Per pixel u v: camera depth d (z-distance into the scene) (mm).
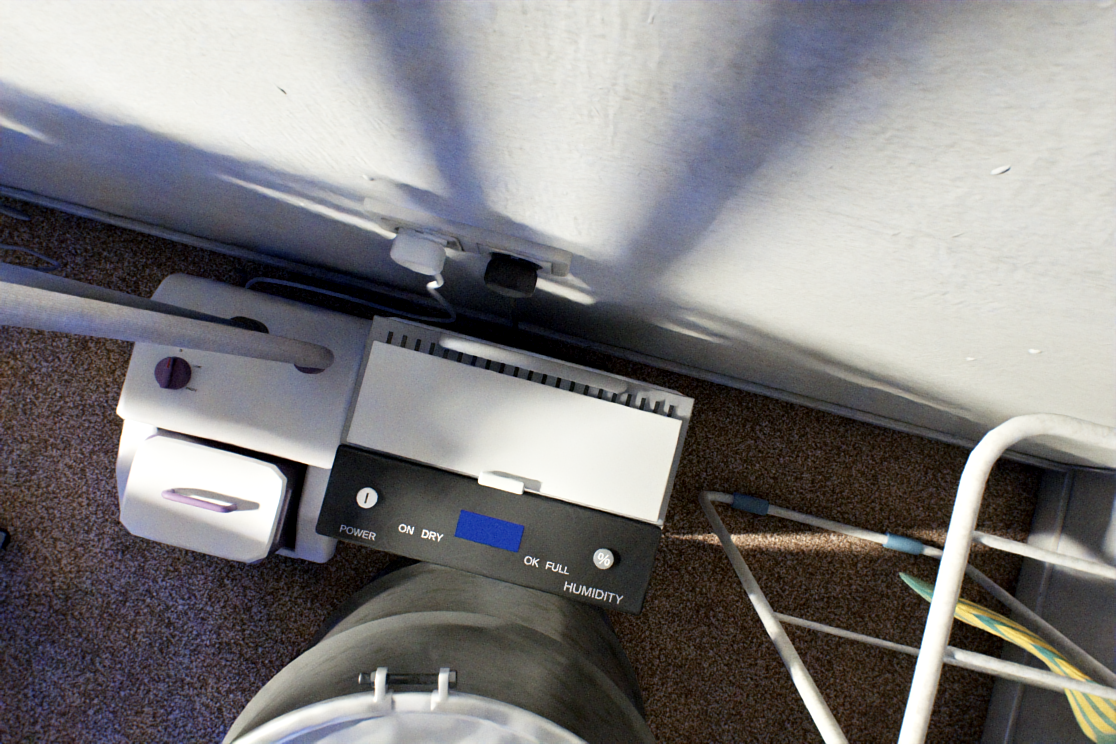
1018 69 210
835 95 251
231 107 455
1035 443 1144
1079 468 1292
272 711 729
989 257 370
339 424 1137
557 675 807
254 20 315
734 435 1401
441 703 646
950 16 195
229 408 1132
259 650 1366
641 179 390
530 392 848
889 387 942
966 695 1396
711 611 1389
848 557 1399
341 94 379
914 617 1398
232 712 1361
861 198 337
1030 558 1387
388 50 310
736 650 1388
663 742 1379
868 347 702
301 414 1135
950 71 220
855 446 1406
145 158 701
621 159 368
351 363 1139
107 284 1381
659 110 299
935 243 370
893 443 1408
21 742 1350
